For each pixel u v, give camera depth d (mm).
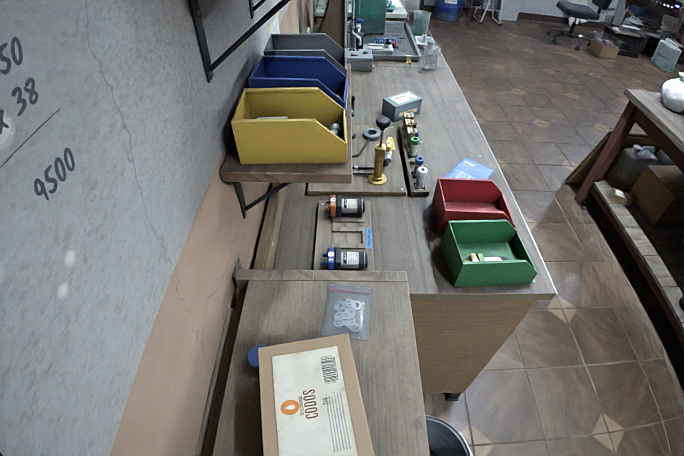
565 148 2595
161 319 363
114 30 267
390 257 840
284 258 834
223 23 529
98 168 260
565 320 1598
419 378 469
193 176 443
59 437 206
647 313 1610
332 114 599
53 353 210
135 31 297
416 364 482
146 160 331
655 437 1202
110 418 267
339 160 544
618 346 1496
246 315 531
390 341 506
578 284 1738
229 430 419
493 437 1256
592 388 1370
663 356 1447
